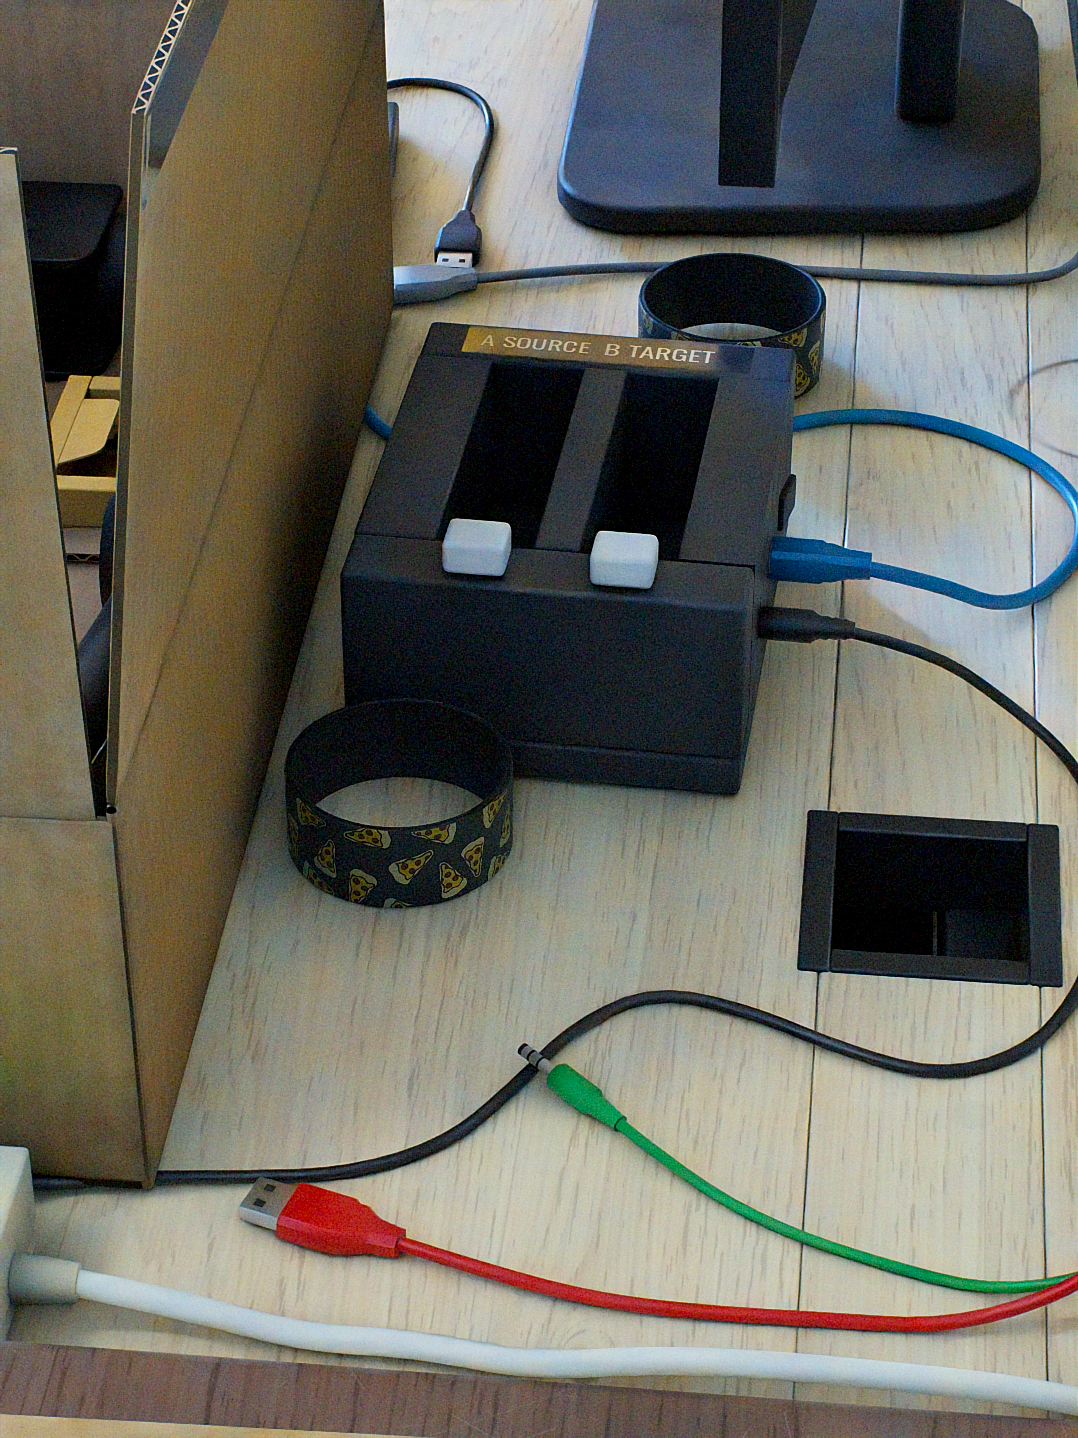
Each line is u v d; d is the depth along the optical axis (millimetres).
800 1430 764
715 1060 952
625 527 1137
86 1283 861
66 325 1222
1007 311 1281
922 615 1123
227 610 967
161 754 885
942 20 1349
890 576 1084
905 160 1348
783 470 1110
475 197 1351
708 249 1318
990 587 1136
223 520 954
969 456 1200
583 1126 931
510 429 1131
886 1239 897
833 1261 890
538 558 1025
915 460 1198
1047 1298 863
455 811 1040
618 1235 898
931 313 1279
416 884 998
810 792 1048
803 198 1323
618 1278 885
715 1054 954
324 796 1044
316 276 1091
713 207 1318
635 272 1302
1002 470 1193
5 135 1250
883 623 1119
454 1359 854
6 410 765
